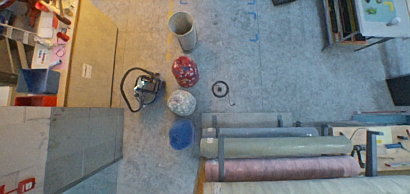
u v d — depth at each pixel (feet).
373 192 2.402
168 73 8.256
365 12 5.961
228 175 3.717
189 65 6.567
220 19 8.655
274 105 8.030
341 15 7.786
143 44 8.473
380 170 4.955
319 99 8.066
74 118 4.878
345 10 7.825
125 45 8.470
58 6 5.505
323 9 8.754
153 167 7.638
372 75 8.237
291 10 8.737
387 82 8.108
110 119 6.794
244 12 8.713
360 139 5.094
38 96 4.679
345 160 3.853
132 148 7.757
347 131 5.131
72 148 4.764
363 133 5.120
